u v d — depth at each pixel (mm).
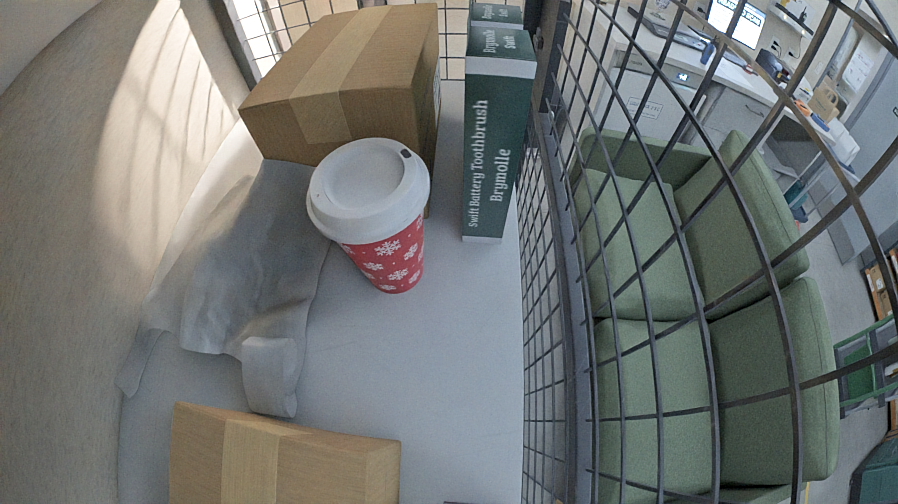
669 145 157
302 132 252
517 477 240
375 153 232
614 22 195
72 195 173
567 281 336
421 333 308
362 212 195
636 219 1071
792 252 72
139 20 193
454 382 285
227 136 481
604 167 1229
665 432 708
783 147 1320
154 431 229
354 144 228
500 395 279
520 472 242
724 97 959
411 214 209
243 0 404
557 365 1242
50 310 139
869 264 1259
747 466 538
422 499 230
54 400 118
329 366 290
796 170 1229
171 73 303
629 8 1093
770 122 76
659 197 1129
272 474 144
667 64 995
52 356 132
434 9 318
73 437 130
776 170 1342
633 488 638
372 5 1267
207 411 164
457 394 279
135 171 283
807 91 903
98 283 227
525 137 647
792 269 596
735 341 760
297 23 1252
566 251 353
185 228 376
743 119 1021
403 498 230
